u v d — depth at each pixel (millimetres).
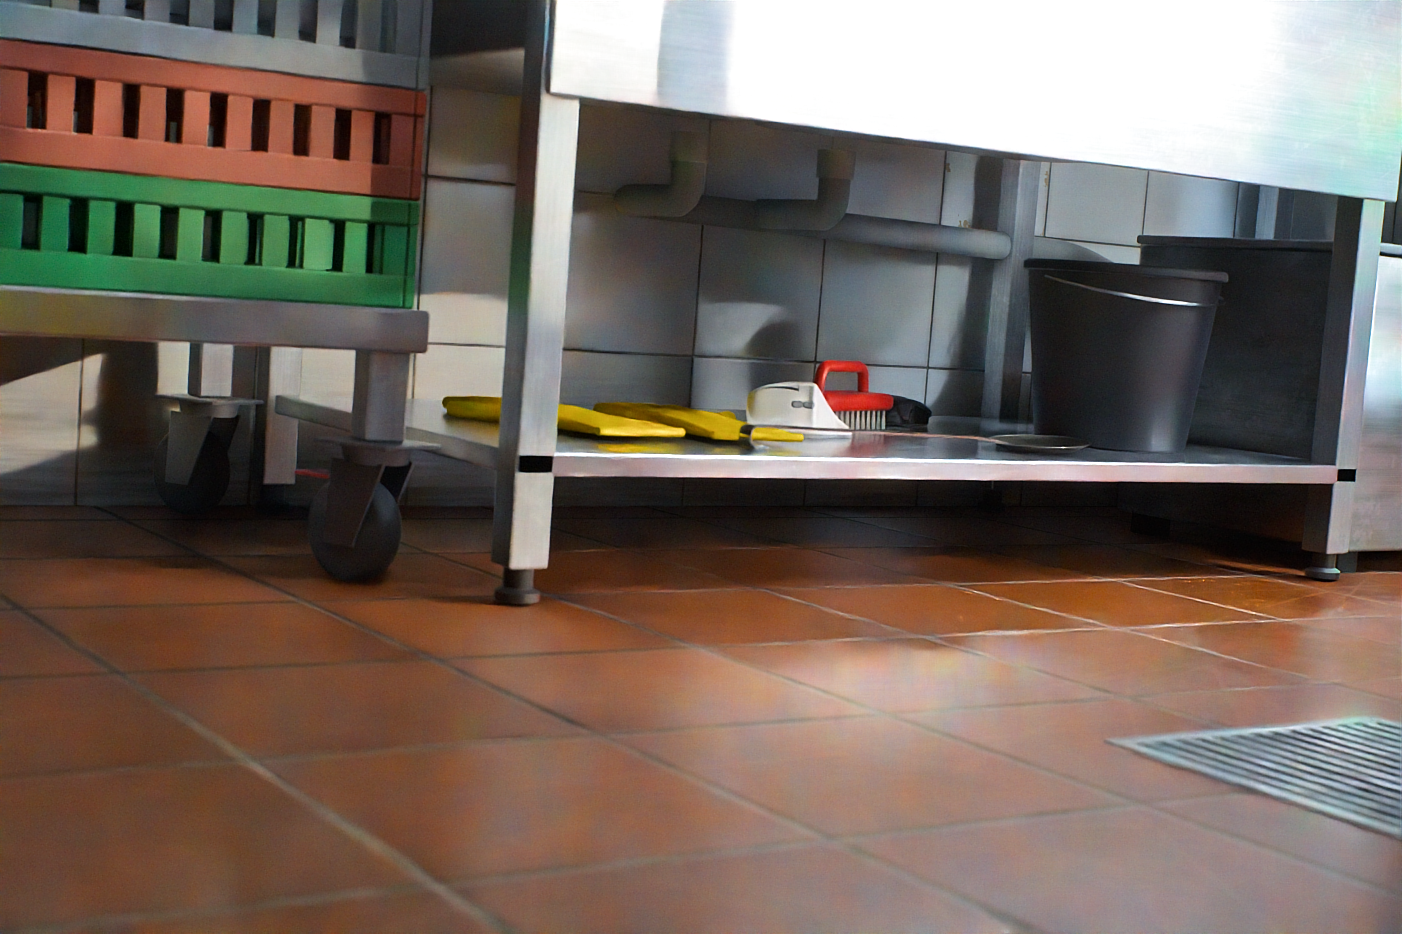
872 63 1956
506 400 1830
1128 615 2059
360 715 1357
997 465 2126
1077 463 2190
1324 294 2533
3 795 1102
